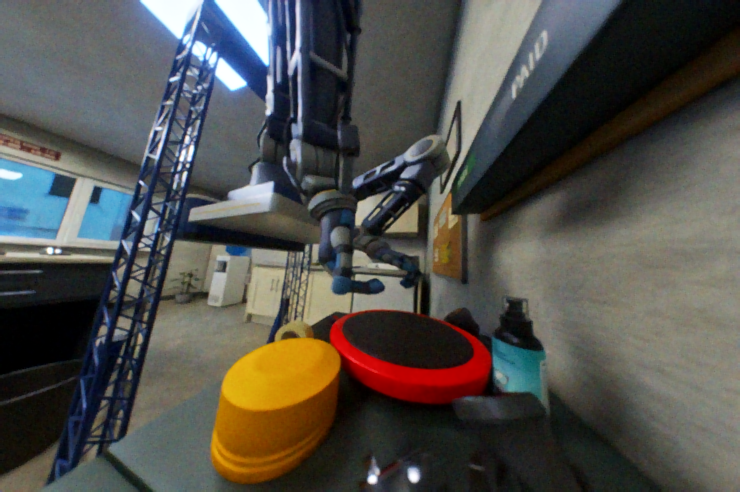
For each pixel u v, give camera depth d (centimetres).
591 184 16.0
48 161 169.2
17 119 154.3
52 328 96.6
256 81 64.4
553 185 20.3
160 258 247.6
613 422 13.5
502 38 34.5
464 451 12.3
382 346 19.8
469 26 58.3
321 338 28.9
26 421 54.9
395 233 180.1
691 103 10.3
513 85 15.7
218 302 233.1
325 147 20.8
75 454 29.8
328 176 21.3
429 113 126.2
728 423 8.7
